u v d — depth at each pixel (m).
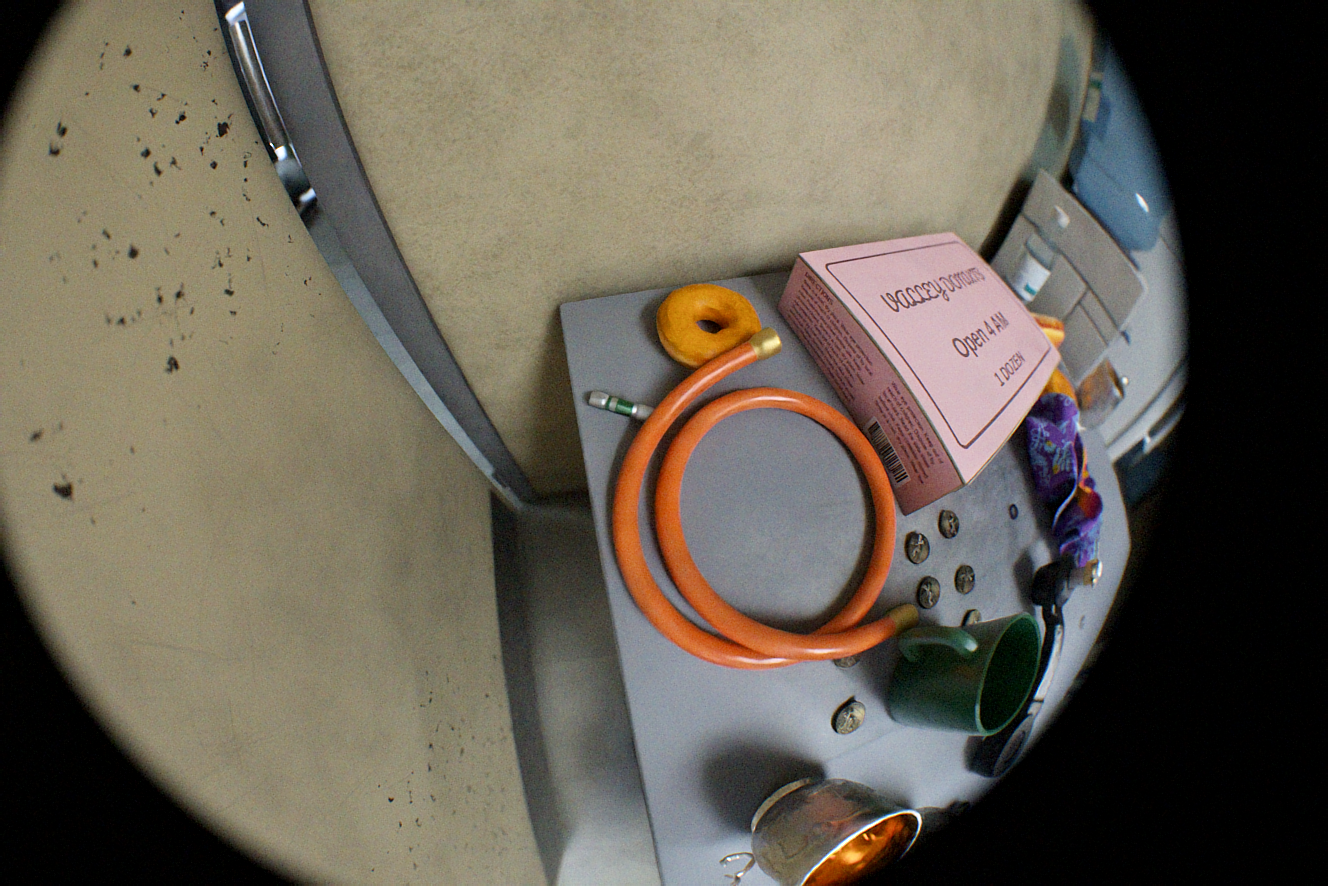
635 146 0.274
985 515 0.159
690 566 0.190
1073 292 0.194
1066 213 0.178
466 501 0.539
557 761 0.449
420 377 1.250
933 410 0.174
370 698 0.161
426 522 0.381
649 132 0.265
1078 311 0.185
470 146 0.254
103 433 0.058
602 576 0.778
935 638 0.085
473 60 0.203
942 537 0.166
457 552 0.445
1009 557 0.121
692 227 0.345
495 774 0.247
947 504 0.182
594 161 0.280
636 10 0.187
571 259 0.357
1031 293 0.231
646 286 0.399
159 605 0.055
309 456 0.214
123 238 0.075
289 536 0.168
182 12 0.063
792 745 0.101
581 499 0.921
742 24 0.193
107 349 0.067
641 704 0.145
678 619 0.170
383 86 0.202
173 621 0.057
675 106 0.248
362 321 0.332
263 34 0.131
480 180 0.278
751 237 0.363
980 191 0.314
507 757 0.304
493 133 0.249
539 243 0.336
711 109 0.251
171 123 0.092
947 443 0.155
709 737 0.121
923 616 0.131
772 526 0.213
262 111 0.162
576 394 0.306
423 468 0.413
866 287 0.260
